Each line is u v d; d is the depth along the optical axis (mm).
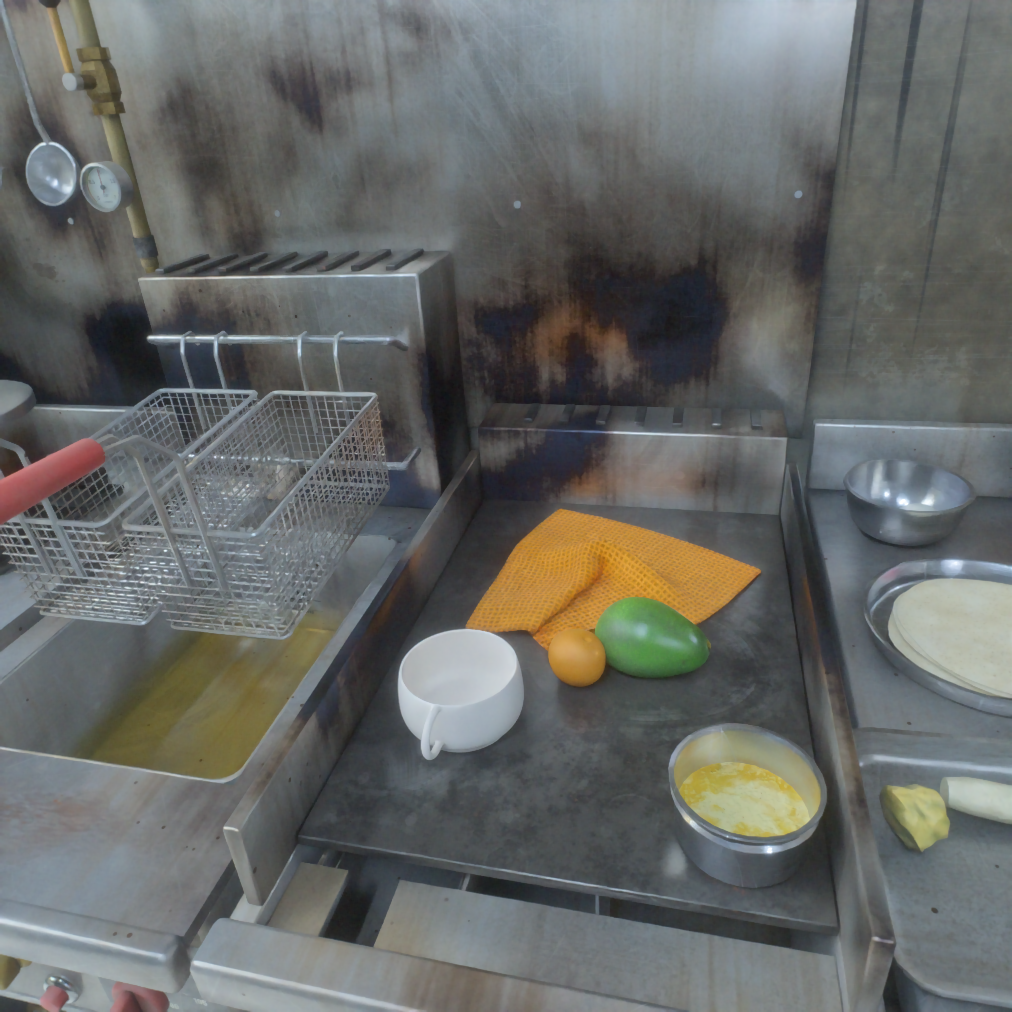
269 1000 476
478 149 911
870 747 591
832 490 981
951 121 796
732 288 918
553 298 973
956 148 806
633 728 641
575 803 577
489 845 550
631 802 575
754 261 899
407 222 971
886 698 653
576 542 903
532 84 865
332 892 554
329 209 986
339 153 950
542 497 1004
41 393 1234
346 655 646
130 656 919
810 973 483
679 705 661
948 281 866
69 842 575
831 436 948
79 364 1190
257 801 516
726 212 881
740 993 475
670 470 944
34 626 826
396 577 746
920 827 500
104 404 1216
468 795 590
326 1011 466
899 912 486
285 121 947
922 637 698
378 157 941
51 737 810
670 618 672
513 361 1025
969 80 777
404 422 951
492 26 848
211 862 552
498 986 459
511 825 564
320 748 602
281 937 494
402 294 874
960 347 895
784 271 896
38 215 1086
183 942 508
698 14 800
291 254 986
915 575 790
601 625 691
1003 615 716
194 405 1011
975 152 804
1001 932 471
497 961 502
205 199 1018
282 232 1015
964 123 795
